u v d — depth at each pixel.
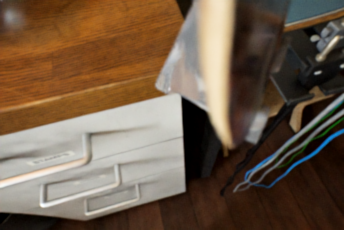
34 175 0.244
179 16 0.232
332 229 0.774
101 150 0.318
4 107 0.189
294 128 0.945
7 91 0.197
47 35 0.230
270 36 0.056
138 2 0.247
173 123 0.302
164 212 0.828
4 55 0.219
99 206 0.639
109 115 0.244
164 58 0.205
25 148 0.260
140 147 0.349
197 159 0.916
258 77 0.054
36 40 0.227
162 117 0.279
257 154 0.911
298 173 0.865
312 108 0.997
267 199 0.827
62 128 0.243
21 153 0.267
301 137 0.935
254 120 0.072
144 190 0.614
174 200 0.845
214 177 0.877
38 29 0.235
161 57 0.206
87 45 0.219
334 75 0.172
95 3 0.251
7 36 0.232
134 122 0.272
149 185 0.579
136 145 0.335
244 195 0.839
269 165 0.887
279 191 0.838
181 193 0.856
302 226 0.780
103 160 0.352
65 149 0.287
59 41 0.225
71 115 0.217
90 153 0.254
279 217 0.796
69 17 0.242
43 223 0.752
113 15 0.239
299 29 0.214
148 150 0.365
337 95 1.022
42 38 0.228
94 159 0.339
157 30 0.224
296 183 0.848
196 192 0.854
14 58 0.216
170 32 0.221
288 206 0.812
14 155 0.267
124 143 0.317
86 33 0.228
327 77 0.172
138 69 0.200
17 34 0.233
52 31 0.233
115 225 0.818
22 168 0.303
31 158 0.285
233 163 0.899
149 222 0.815
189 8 0.860
